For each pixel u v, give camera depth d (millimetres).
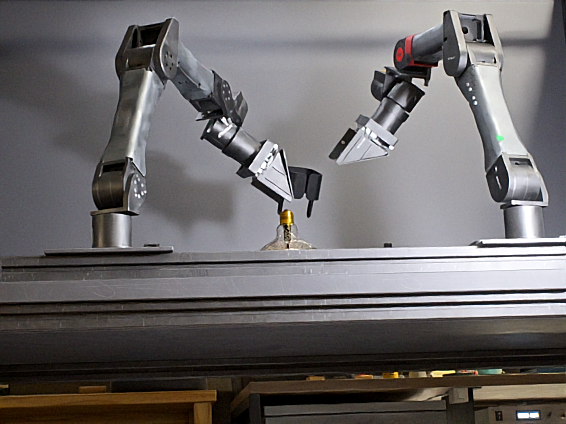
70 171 2680
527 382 2757
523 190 1923
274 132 2739
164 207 2678
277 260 1793
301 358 2577
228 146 2291
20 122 2696
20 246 2632
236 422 3257
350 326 2137
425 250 1814
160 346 2318
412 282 1789
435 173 2748
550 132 2793
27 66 2727
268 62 2776
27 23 2751
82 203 2665
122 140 1917
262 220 2690
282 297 1779
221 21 2790
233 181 2705
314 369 2574
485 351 2613
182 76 2153
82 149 2693
